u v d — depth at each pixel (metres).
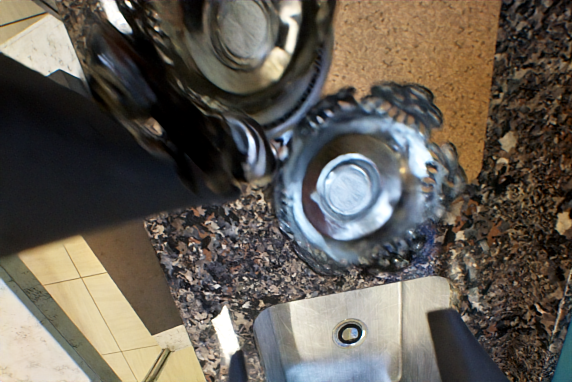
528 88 0.327
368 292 0.659
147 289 1.136
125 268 1.096
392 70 0.317
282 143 0.351
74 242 1.300
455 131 0.343
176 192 0.070
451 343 0.088
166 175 0.064
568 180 0.338
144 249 1.063
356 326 0.700
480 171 0.366
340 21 0.298
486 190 0.376
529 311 0.430
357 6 0.293
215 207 0.385
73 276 1.375
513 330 0.469
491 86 0.326
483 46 0.307
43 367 0.456
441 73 0.318
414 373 0.685
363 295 0.662
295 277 0.431
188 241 0.406
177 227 0.397
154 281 1.121
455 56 0.311
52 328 0.436
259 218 0.392
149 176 0.060
